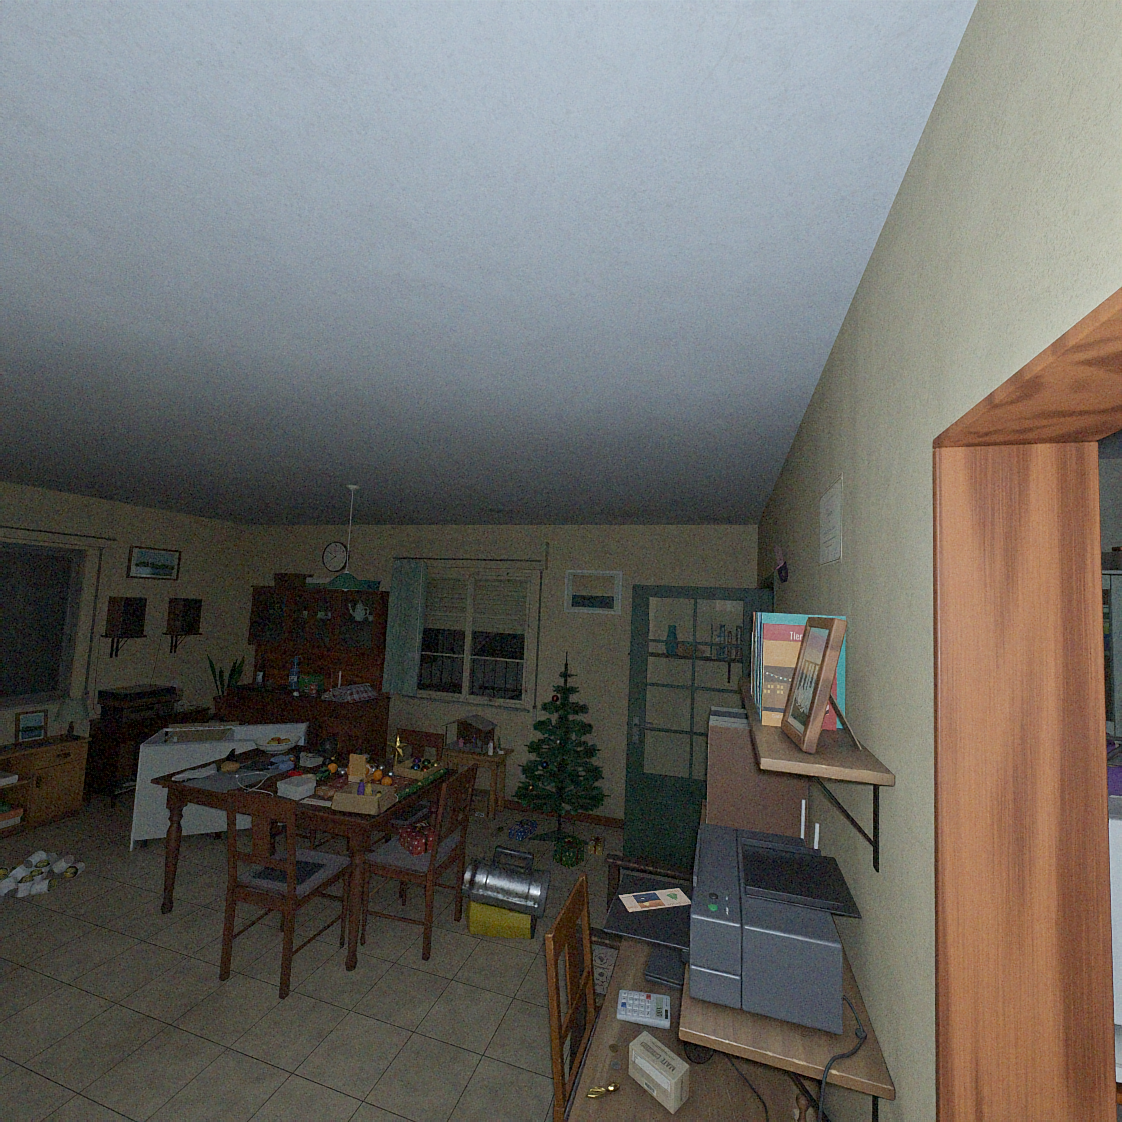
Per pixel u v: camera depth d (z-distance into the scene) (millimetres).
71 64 717
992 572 632
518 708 4712
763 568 3550
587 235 1003
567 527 4717
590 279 1138
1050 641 610
